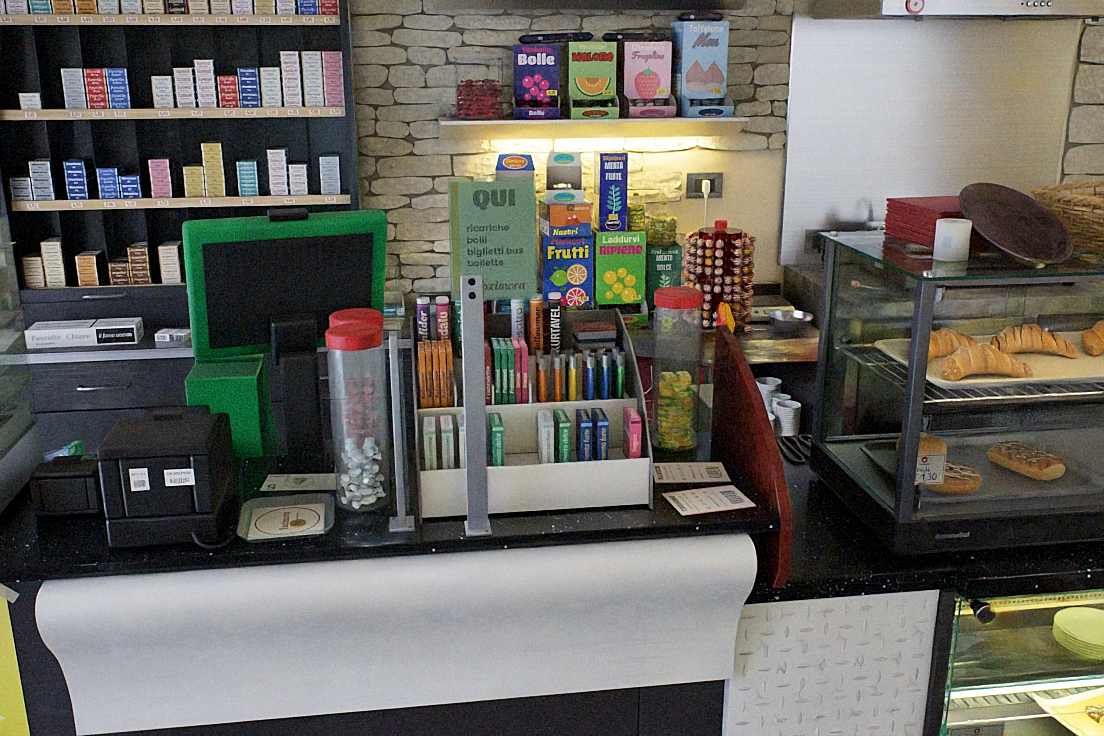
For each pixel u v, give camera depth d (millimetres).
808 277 3323
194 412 1486
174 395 2944
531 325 1606
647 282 3343
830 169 3441
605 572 1414
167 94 2972
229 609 1350
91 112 2947
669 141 3336
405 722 1568
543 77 3095
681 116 3168
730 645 1560
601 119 3084
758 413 1575
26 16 2855
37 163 2975
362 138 3194
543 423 1470
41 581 1420
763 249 3491
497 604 1413
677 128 3181
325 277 1681
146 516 1378
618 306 3337
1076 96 3485
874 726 1661
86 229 3146
